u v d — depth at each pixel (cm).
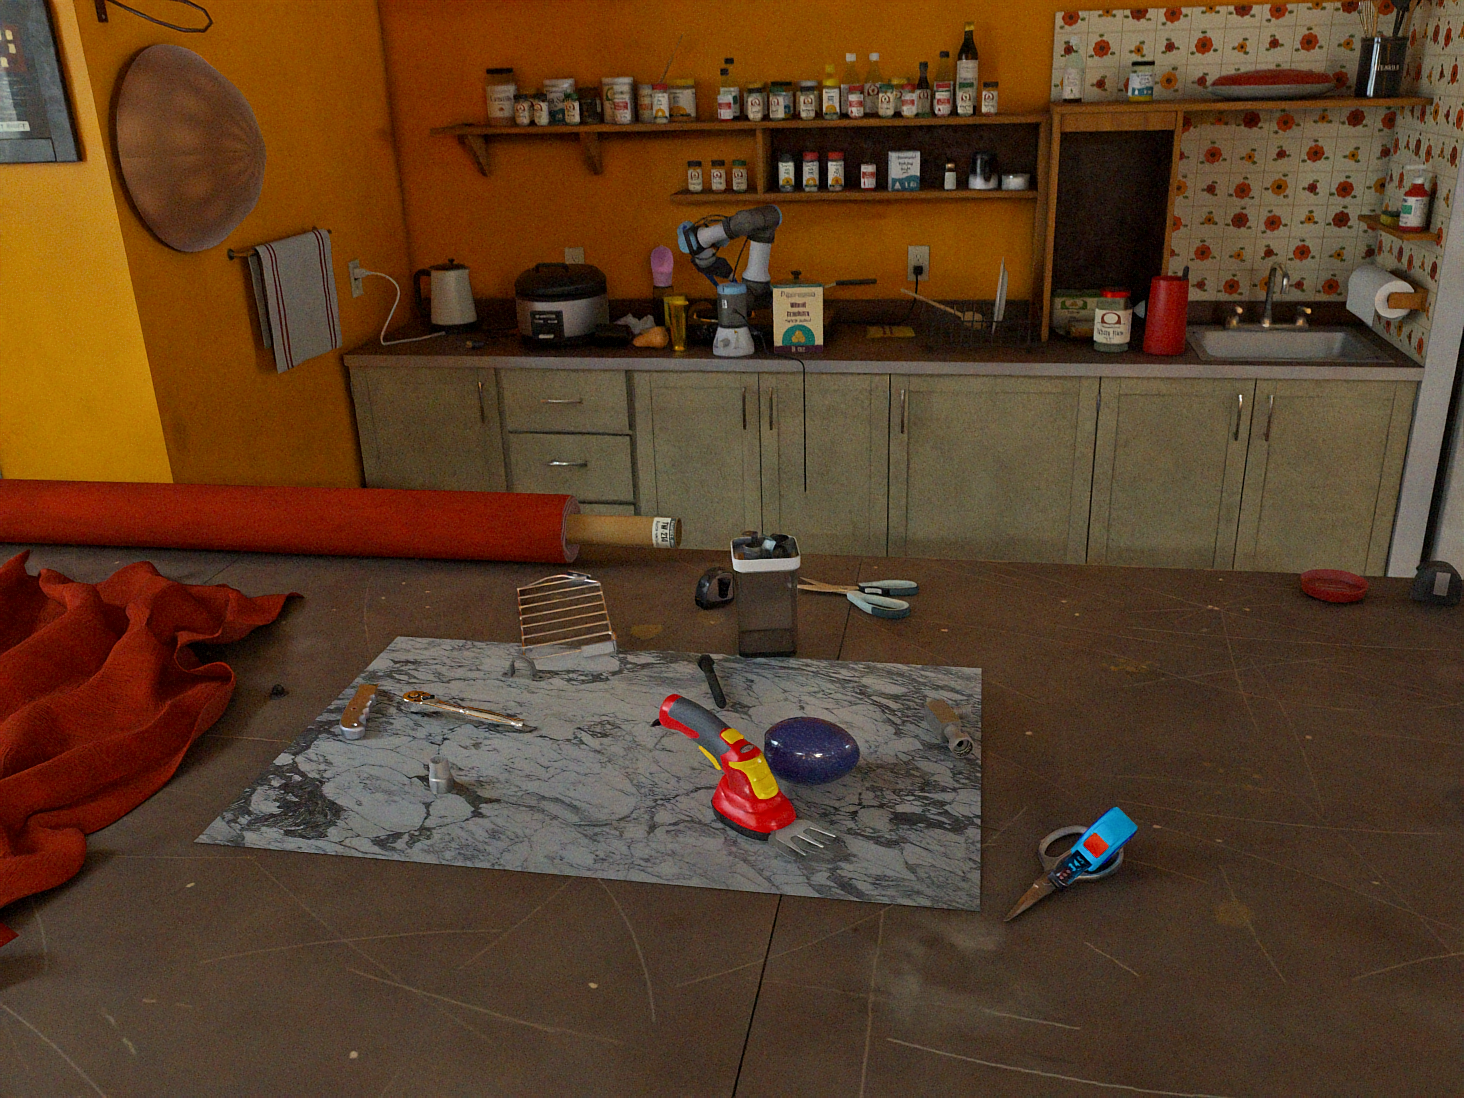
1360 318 399.0
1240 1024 122.2
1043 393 368.5
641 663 198.5
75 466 324.8
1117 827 142.6
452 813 160.3
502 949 135.7
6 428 324.2
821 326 380.8
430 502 237.9
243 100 315.6
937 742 173.2
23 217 301.1
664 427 393.7
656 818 157.9
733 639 206.1
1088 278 408.2
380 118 424.2
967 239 413.3
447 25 417.7
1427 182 347.8
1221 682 187.4
